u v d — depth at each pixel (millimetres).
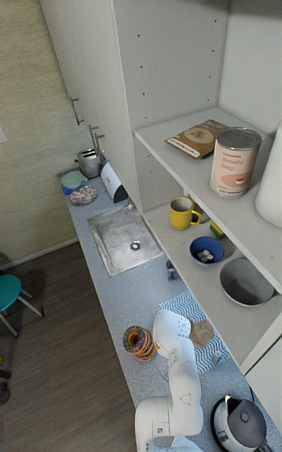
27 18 1446
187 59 643
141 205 920
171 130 689
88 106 1189
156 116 711
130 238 1813
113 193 1808
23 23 1452
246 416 758
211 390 1007
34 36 1510
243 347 602
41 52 1574
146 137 673
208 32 622
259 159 562
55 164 2096
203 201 481
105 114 921
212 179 487
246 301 674
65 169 2164
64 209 2435
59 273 2515
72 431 1647
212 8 590
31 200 2217
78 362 1933
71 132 1980
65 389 1815
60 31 1163
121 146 870
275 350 404
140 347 958
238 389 1002
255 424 758
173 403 625
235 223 436
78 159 1990
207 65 677
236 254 788
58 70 1675
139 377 1058
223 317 655
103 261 1483
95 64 799
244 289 698
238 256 782
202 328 1122
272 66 558
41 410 1739
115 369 1880
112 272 1427
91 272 1441
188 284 729
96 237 1621
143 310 1260
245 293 690
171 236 860
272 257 382
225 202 474
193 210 824
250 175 455
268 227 424
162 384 1034
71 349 2003
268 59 561
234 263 708
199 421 602
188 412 589
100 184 2015
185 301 1274
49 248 2674
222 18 615
